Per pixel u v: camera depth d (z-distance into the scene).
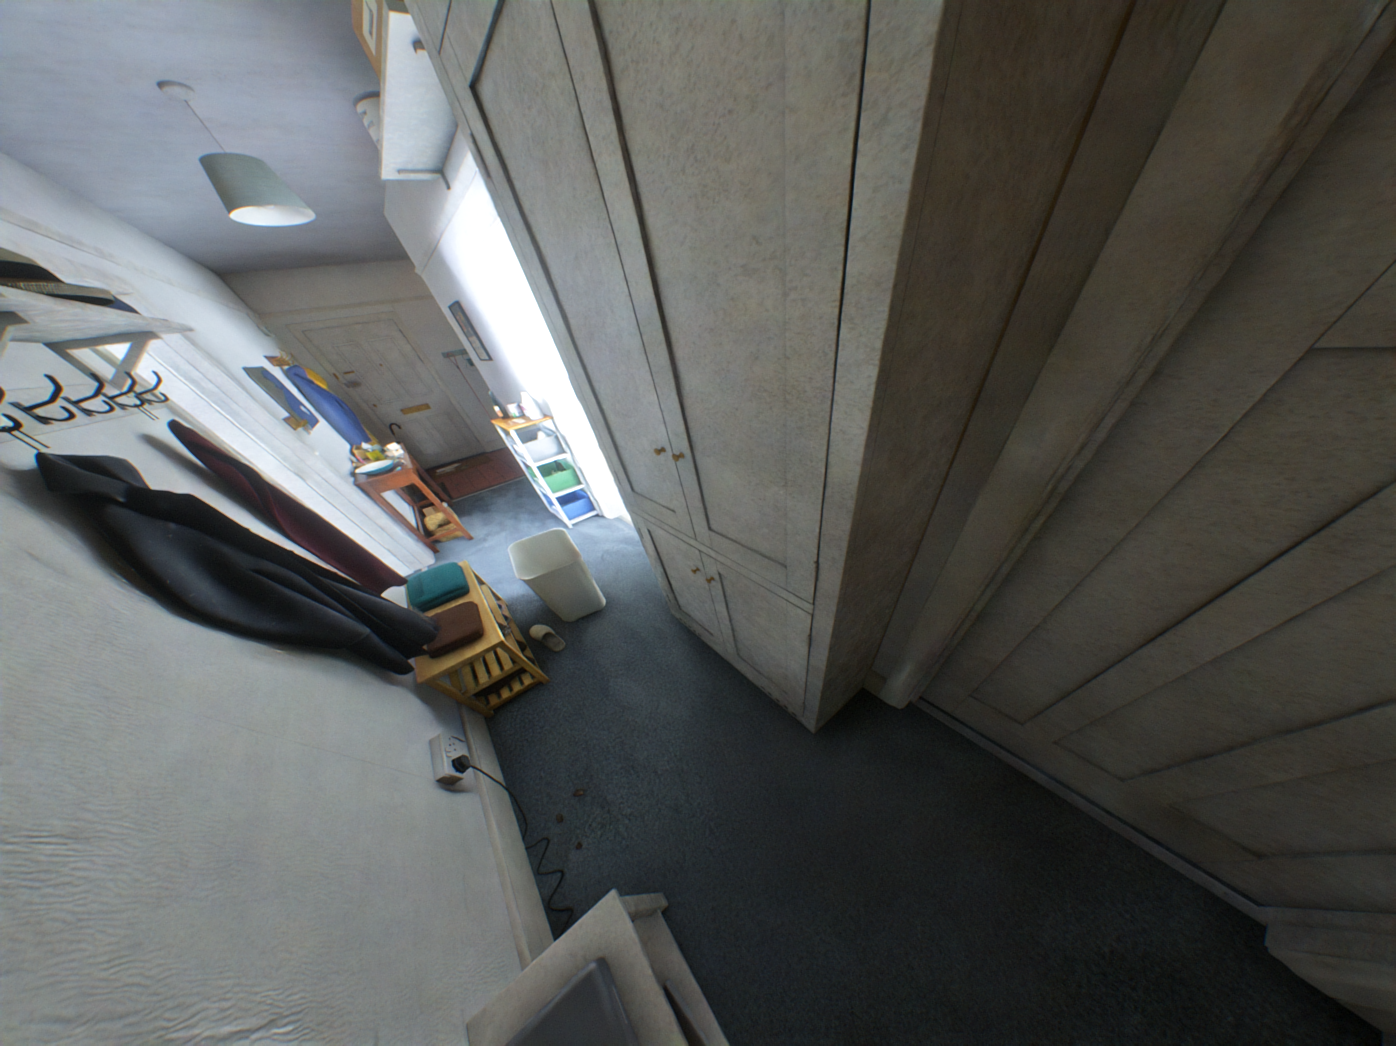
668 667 1.502
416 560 2.449
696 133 0.342
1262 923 0.746
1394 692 0.464
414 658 1.246
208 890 0.436
